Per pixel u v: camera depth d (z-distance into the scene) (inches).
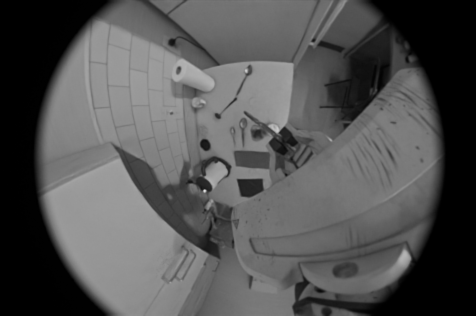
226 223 39.42
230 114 18.45
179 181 20.10
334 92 27.67
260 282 19.99
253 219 2.66
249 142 20.03
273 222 2.04
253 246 2.34
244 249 2.38
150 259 3.14
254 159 21.19
